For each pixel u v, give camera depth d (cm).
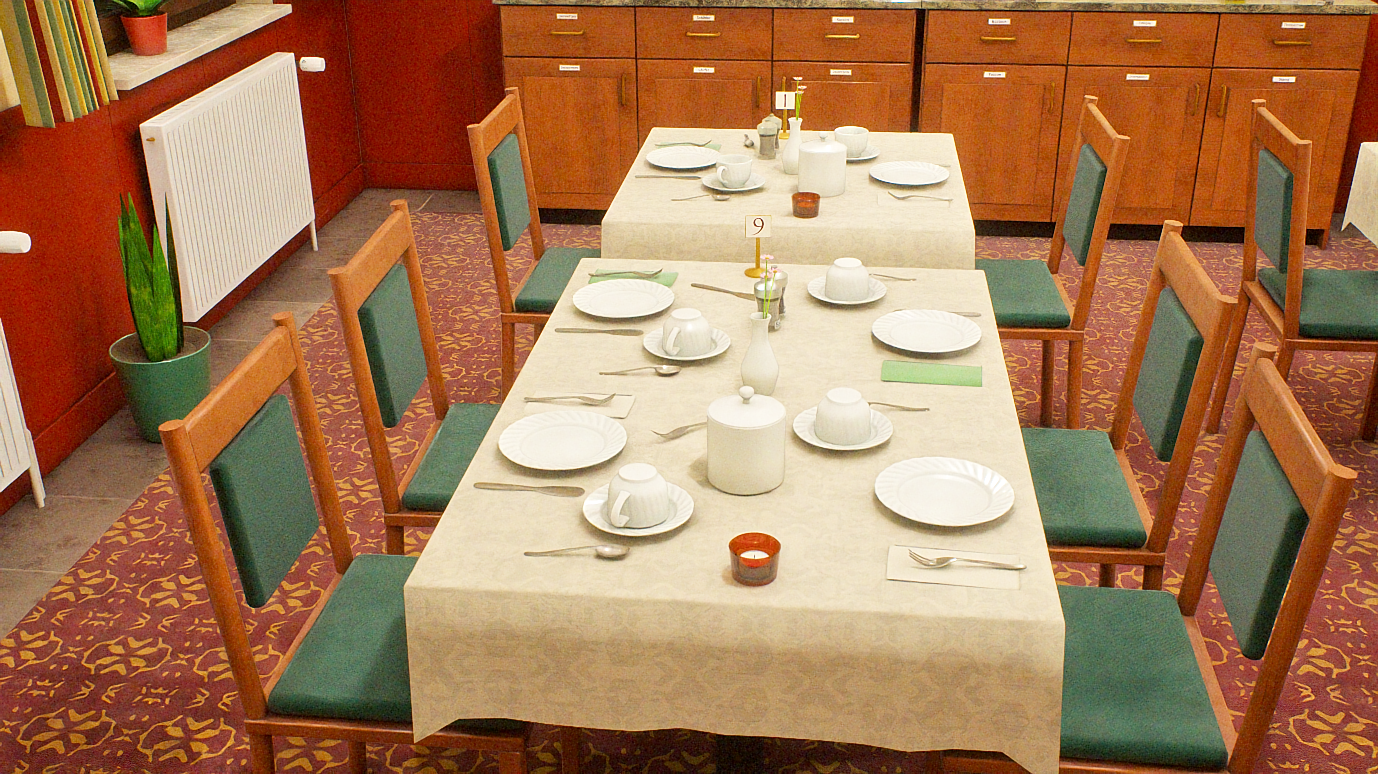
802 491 192.3
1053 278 355.3
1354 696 269.2
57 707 269.3
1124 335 433.0
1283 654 175.3
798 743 257.9
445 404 282.7
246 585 197.6
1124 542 235.6
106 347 383.6
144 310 356.5
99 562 317.1
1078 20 477.6
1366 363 412.2
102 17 396.7
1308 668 277.4
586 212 534.6
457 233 528.5
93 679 277.3
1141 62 481.1
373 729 194.7
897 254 298.1
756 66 496.6
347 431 376.7
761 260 302.3
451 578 172.9
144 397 363.0
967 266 297.3
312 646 206.7
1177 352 233.7
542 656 174.0
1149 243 511.7
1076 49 481.7
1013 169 501.5
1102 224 312.5
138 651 285.8
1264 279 346.7
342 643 207.4
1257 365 198.3
